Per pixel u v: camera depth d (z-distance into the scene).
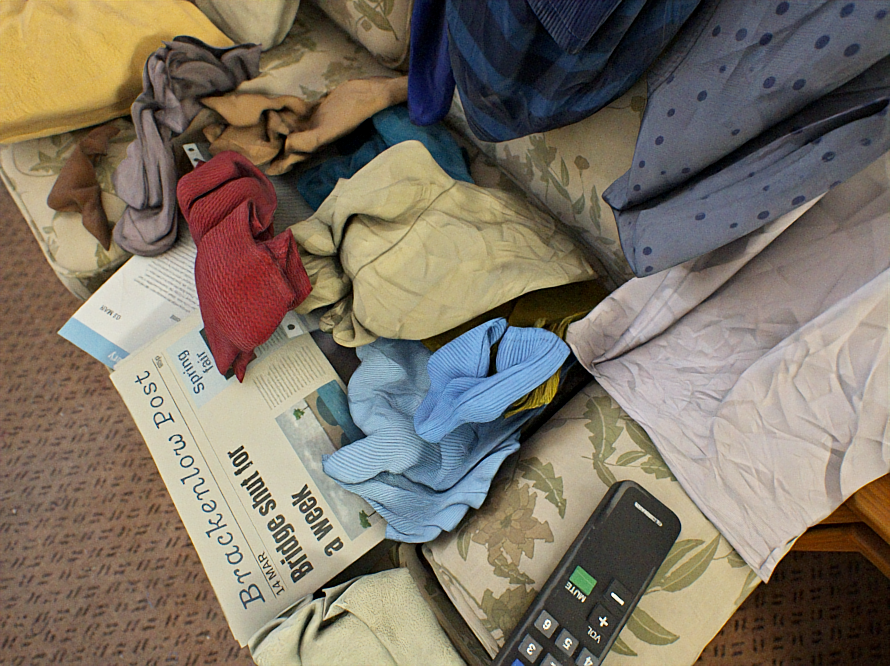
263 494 0.445
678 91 0.343
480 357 0.439
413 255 0.484
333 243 0.506
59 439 0.992
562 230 0.570
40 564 0.898
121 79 0.636
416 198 0.490
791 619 0.854
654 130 0.359
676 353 0.422
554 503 0.387
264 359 0.482
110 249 0.612
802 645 0.838
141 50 0.631
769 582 0.877
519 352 0.438
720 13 0.313
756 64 0.299
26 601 0.874
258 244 0.470
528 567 0.363
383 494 0.432
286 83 0.723
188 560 0.899
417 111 0.561
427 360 0.509
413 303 0.468
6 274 1.153
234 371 0.472
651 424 0.399
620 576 0.336
